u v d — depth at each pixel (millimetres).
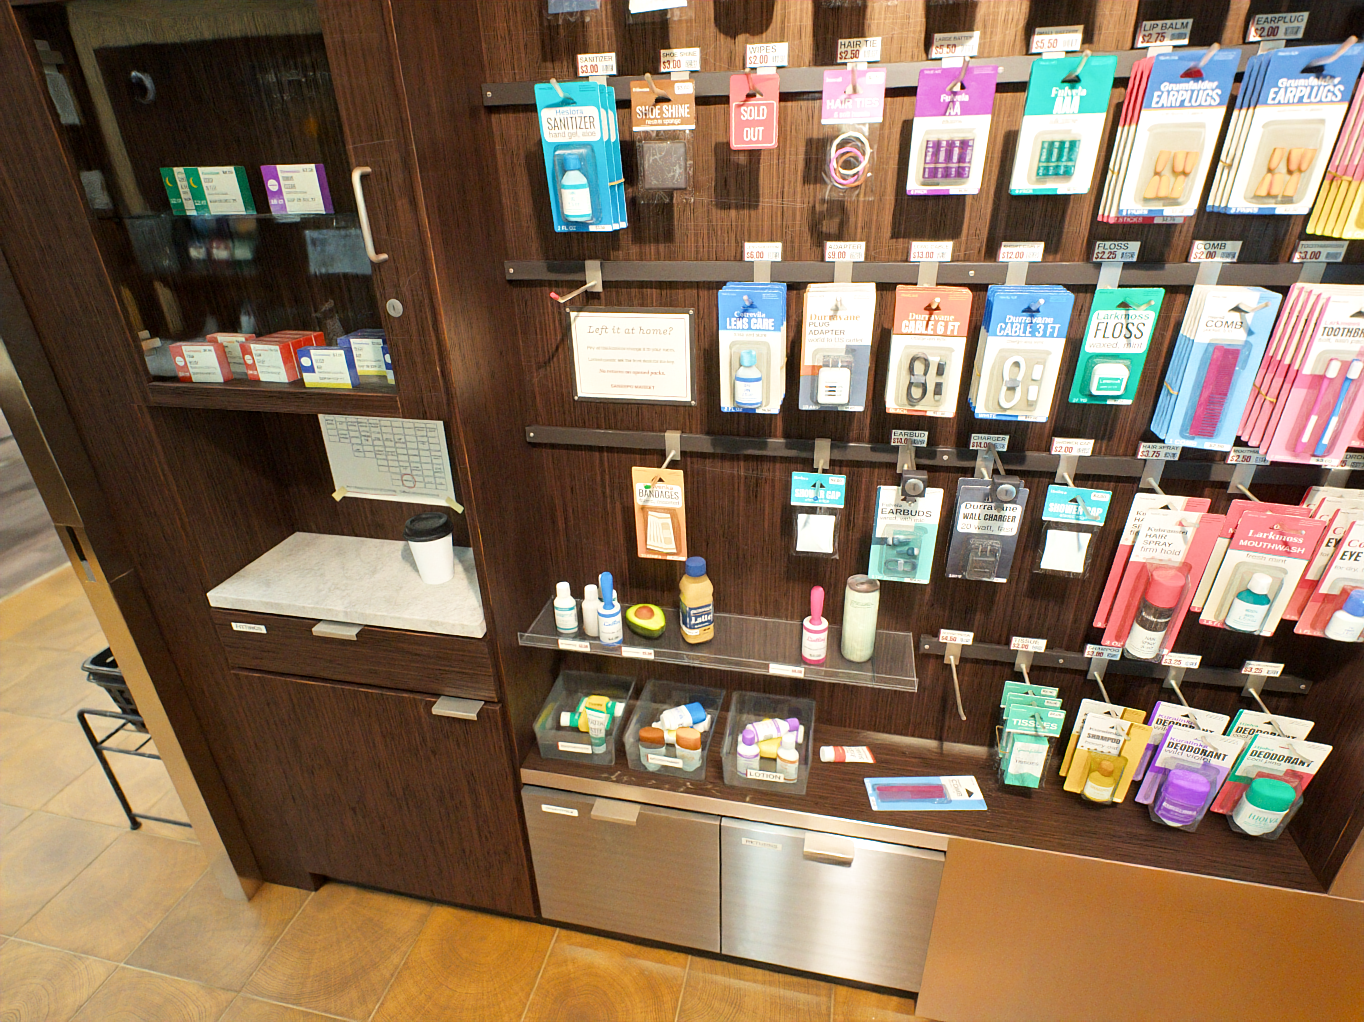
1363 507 1066
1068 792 1394
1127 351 1018
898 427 1255
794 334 1225
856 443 1261
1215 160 999
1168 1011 1385
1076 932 1348
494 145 1194
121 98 1200
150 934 1768
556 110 1005
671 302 1246
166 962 1705
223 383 1291
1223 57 823
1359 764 1145
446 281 1085
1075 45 955
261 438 1540
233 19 1199
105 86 1173
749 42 1056
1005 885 1335
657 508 1272
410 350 1097
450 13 1043
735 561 1444
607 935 1725
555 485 1457
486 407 1234
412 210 1010
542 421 1400
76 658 2765
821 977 1620
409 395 1132
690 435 1319
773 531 1396
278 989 1643
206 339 1391
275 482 1588
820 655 1338
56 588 3226
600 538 1489
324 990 1638
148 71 1241
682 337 1262
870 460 1265
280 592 1427
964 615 1386
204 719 1640
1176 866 1248
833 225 1138
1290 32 904
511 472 1345
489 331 1224
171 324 1318
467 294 1146
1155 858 1263
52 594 3182
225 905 1831
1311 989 1285
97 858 1966
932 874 1341
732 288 1084
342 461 1545
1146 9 945
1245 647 1293
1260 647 1287
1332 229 910
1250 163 884
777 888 1449
